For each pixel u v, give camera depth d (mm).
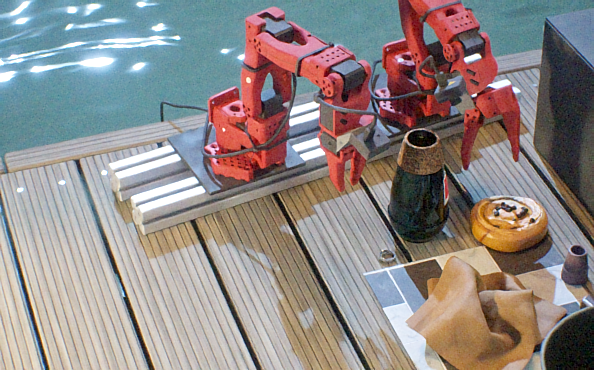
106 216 2014
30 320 1893
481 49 1953
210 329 1829
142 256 1944
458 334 1767
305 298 1873
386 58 2123
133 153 2132
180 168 2056
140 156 2055
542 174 2083
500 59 2324
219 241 1967
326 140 1802
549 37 2005
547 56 2024
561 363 1407
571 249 1875
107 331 1827
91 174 2092
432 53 2013
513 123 1934
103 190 2061
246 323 1837
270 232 1981
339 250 1949
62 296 1881
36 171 2100
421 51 2007
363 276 1906
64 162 2117
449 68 1955
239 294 1881
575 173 2018
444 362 1772
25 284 1913
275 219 2004
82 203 2038
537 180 2066
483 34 1952
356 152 1808
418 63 2014
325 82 1744
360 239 1967
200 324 1836
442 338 1770
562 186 2054
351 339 1830
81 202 2040
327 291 1897
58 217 2014
